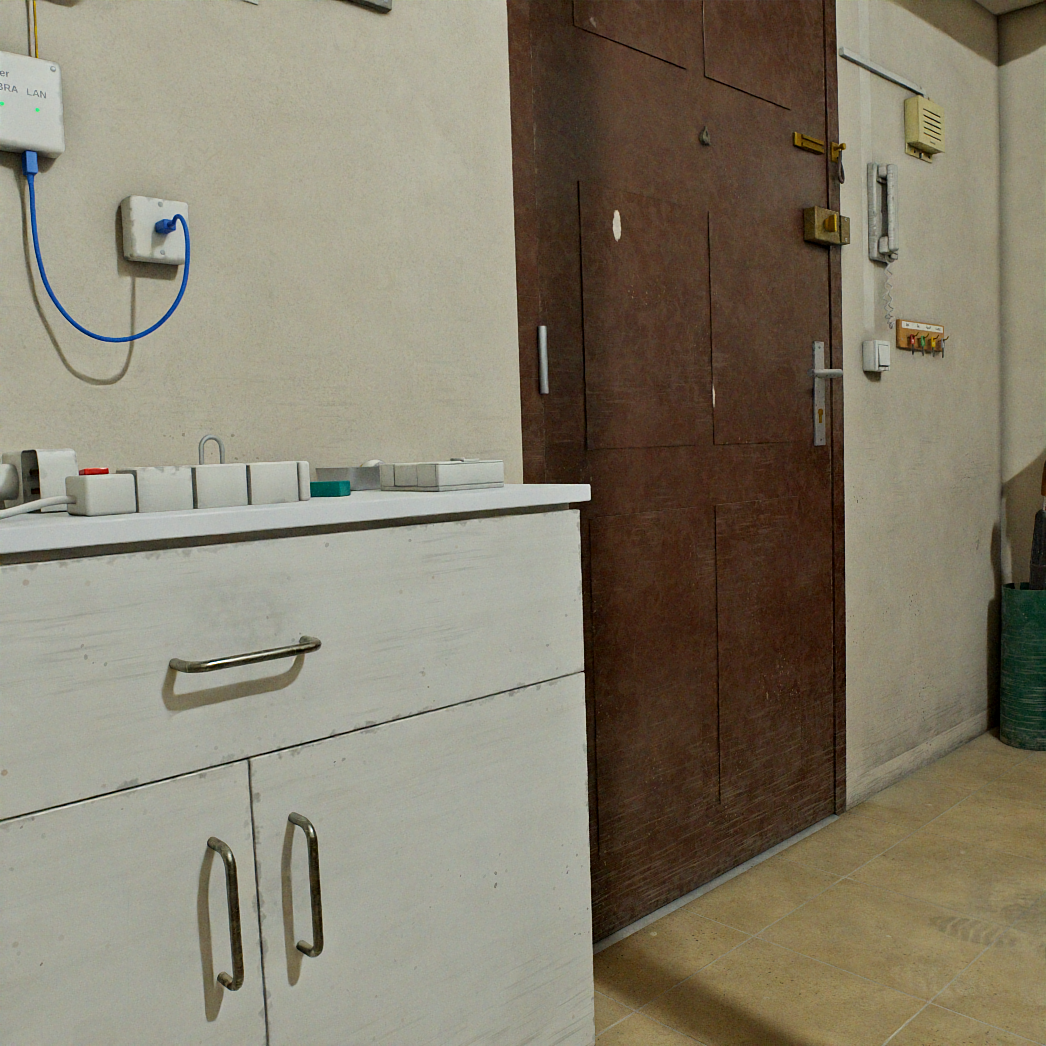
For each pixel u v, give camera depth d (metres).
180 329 1.208
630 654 1.815
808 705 2.258
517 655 1.130
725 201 1.976
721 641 2.010
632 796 1.833
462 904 1.085
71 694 0.791
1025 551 2.952
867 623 2.430
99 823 0.809
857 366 2.354
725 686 2.025
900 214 2.484
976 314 2.823
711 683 1.996
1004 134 2.895
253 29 1.259
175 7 1.187
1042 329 2.865
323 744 0.956
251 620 0.899
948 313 2.694
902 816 2.340
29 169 1.059
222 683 0.882
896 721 2.558
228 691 0.886
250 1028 0.910
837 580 2.319
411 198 1.441
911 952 1.716
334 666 0.962
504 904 1.129
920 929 1.795
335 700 0.964
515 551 1.122
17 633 0.761
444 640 1.056
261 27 1.266
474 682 1.087
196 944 0.871
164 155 1.186
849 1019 1.523
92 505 0.854
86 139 1.122
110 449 1.155
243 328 1.266
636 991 1.630
